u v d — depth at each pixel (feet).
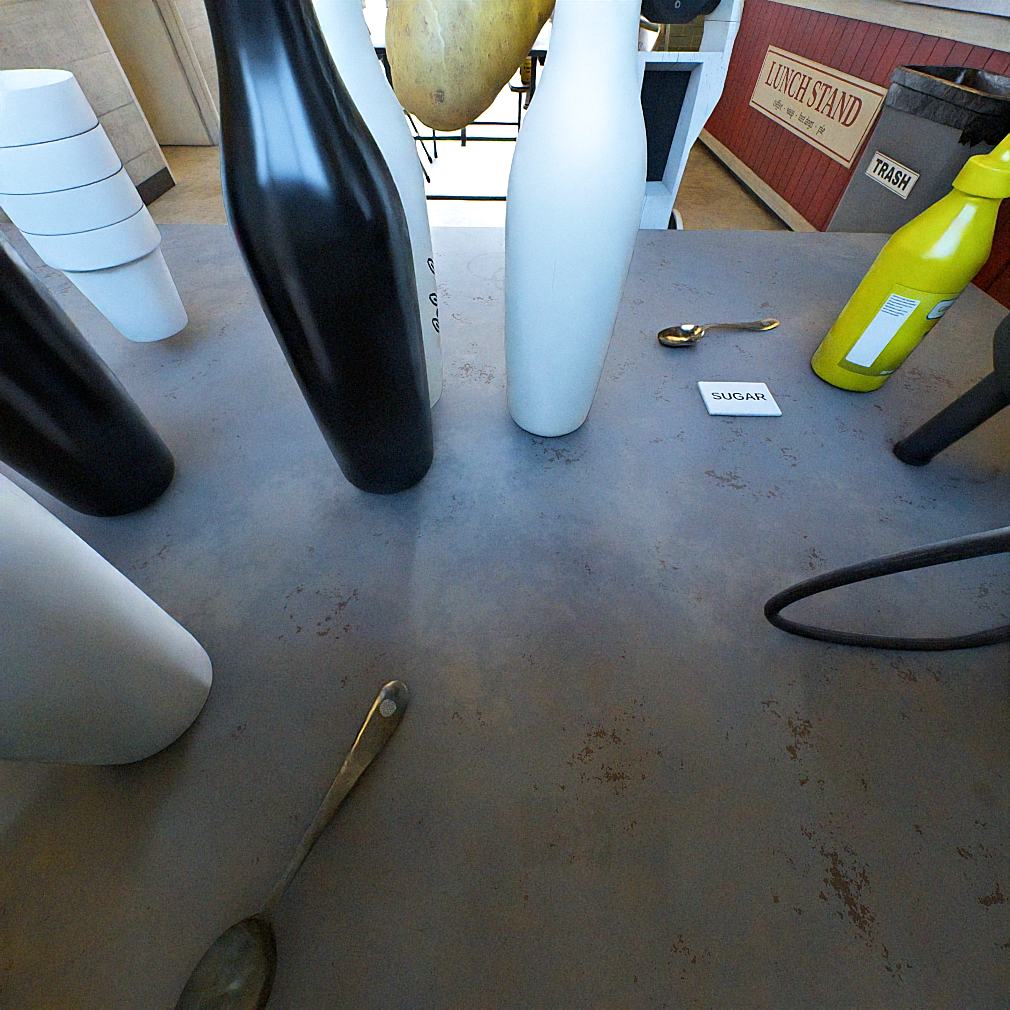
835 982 0.538
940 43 5.170
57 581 0.451
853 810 0.648
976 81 4.502
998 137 3.802
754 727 0.716
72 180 0.924
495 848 0.616
